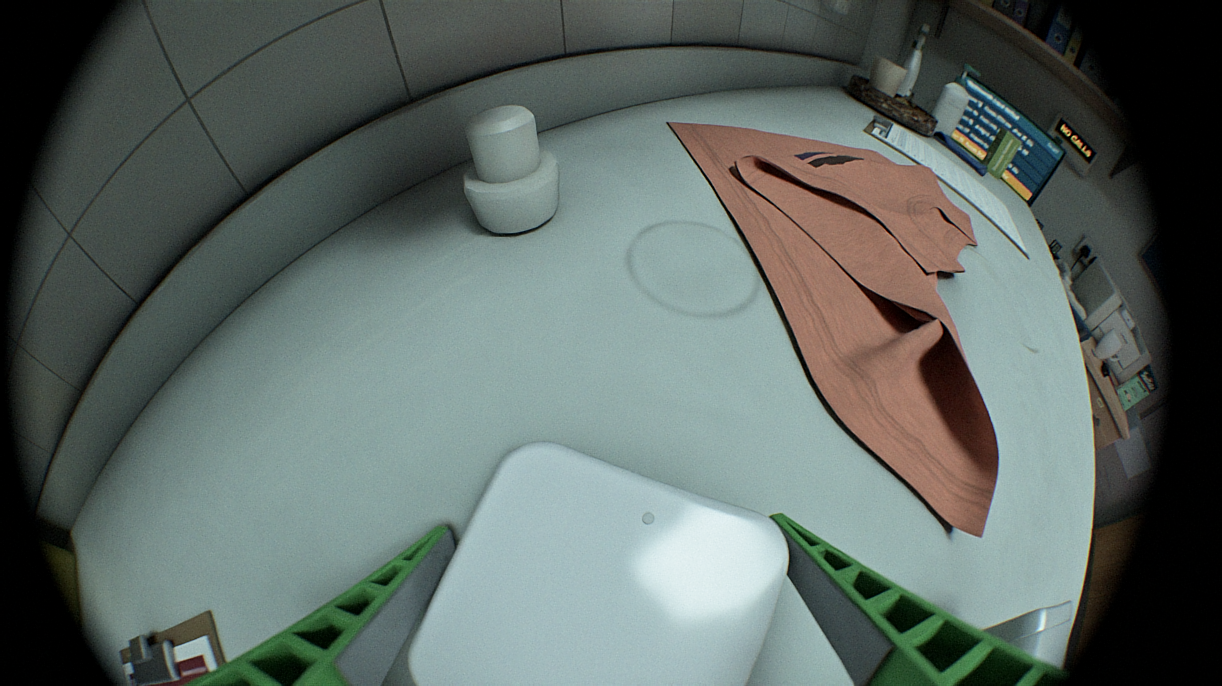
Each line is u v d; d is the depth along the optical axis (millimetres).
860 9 355
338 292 161
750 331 134
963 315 134
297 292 165
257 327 152
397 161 194
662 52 248
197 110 80
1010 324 127
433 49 169
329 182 169
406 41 152
